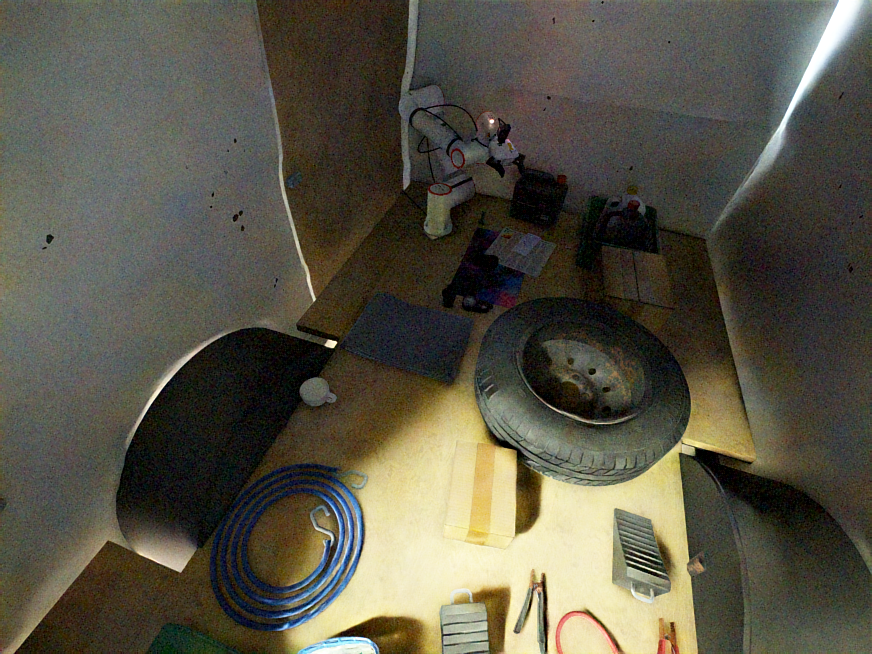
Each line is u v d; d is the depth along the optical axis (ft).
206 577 3.100
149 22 2.405
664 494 3.689
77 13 2.052
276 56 3.469
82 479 3.011
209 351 3.827
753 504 3.101
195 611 2.951
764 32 4.709
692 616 3.053
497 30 5.533
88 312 2.680
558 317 4.330
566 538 3.397
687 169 5.998
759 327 4.682
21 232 2.135
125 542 3.544
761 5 4.563
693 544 3.318
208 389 3.508
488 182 7.178
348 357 4.639
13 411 2.447
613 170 6.347
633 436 3.344
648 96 5.512
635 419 3.489
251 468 3.632
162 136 2.728
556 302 4.449
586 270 5.945
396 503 3.538
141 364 3.243
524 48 5.580
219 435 3.283
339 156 5.228
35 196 2.143
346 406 4.192
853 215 3.627
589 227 6.735
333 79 4.410
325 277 5.712
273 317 4.817
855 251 3.557
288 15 3.444
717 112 5.392
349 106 4.967
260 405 3.498
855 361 3.305
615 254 5.153
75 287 2.516
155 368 3.385
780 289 4.529
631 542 3.253
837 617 2.542
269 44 3.347
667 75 5.283
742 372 4.778
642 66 5.301
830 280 3.815
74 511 3.000
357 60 4.760
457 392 4.368
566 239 6.484
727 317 5.458
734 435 4.141
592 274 5.428
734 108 5.303
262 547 3.257
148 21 2.398
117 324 2.946
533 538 3.386
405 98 5.550
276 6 3.280
